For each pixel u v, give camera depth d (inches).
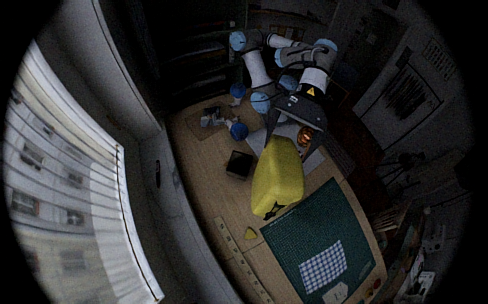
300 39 55.61
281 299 12.57
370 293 9.83
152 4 14.77
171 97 45.11
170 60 32.20
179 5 24.01
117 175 11.75
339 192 20.11
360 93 102.36
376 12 33.71
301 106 9.91
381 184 57.85
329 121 76.22
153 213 15.76
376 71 74.31
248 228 17.44
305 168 21.99
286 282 13.91
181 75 39.26
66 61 3.83
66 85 4.52
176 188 17.62
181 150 22.44
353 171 61.18
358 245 15.60
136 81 13.32
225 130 24.62
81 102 6.92
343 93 95.38
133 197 12.83
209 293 11.62
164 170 18.65
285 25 45.67
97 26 4.24
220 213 18.37
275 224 17.84
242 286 13.69
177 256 13.58
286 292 13.11
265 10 33.51
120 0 6.94
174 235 14.80
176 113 26.20
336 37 51.54
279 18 41.64
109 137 11.88
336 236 16.73
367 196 54.66
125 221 9.89
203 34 28.93
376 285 10.53
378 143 72.74
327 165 22.49
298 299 12.36
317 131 10.25
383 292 12.39
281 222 17.98
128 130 17.03
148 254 9.99
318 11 39.63
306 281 13.67
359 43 70.17
